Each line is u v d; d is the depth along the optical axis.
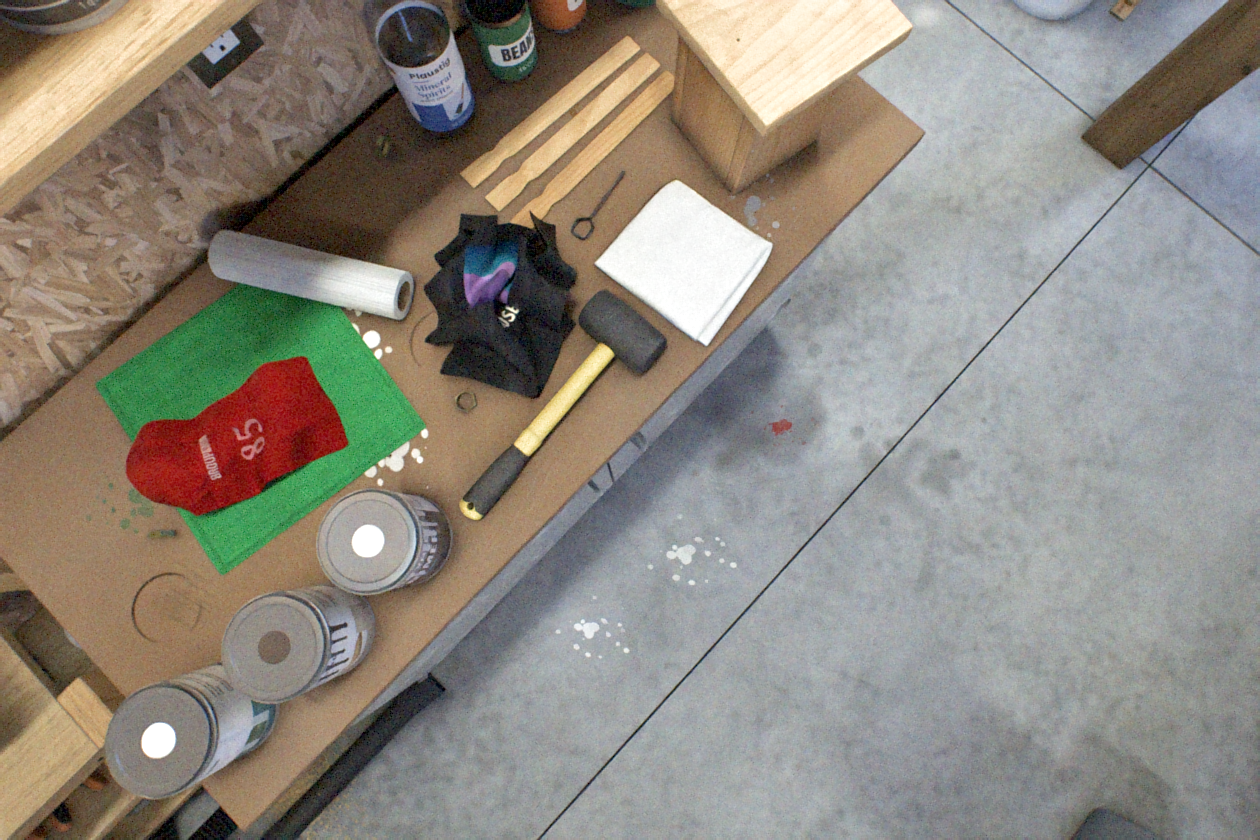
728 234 0.871
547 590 1.663
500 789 1.589
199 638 0.795
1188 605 1.673
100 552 0.809
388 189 0.887
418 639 0.797
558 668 1.634
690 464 1.716
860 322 1.781
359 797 1.583
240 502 0.819
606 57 0.917
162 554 0.810
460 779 1.592
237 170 0.831
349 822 1.575
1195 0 1.945
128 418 0.834
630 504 1.699
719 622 1.655
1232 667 1.650
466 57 0.919
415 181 0.889
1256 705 1.636
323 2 0.755
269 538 0.813
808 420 1.738
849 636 1.653
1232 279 1.810
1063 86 1.897
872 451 1.726
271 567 0.808
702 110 0.817
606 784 1.593
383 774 1.592
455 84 0.813
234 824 1.476
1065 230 1.828
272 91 0.788
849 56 0.681
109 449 0.829
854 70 0.686
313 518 0.818
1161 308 1.795
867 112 0.912
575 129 0.900
